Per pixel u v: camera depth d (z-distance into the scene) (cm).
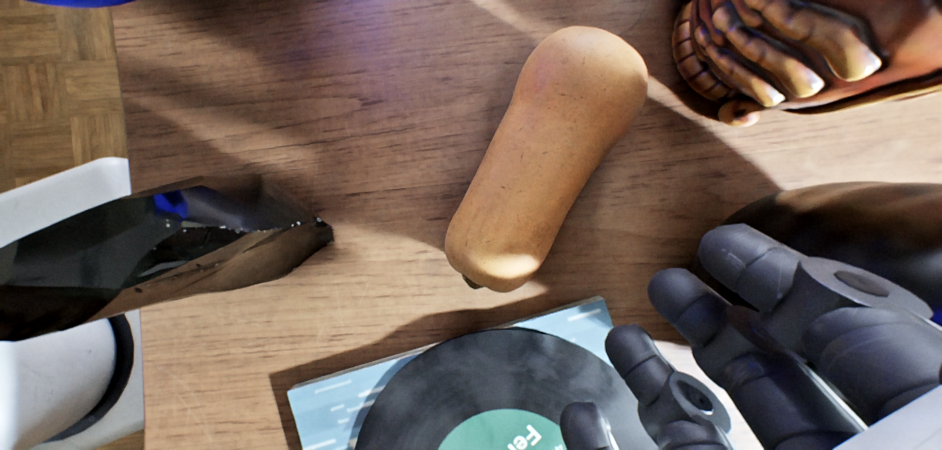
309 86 20.4
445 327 19.8
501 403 18.6
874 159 18.7
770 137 19.0
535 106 14.9
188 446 20.5
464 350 18.8
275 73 20.6
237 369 20.5
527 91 15.3
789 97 13.9
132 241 11.4
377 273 20.1
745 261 9.9
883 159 18.7
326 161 20.3
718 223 19.1
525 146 14.9
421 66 20.1
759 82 13.9
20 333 11.1
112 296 11.5
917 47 10.3
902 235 10.9
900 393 6.8
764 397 9.5
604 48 13.9
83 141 101.1
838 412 8.8
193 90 20.8
